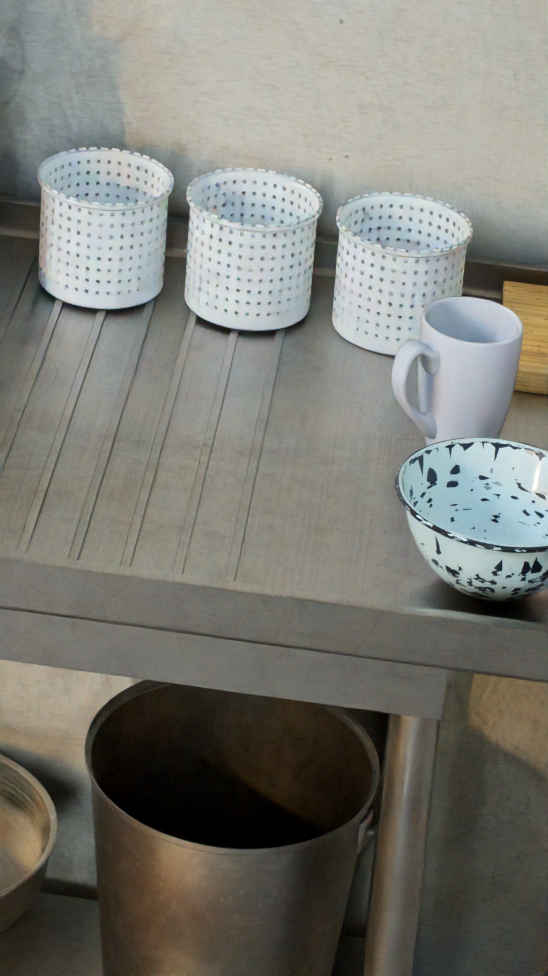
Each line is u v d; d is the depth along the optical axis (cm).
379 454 221.3
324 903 246.0
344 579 204.0
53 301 240.1
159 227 238.9
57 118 248.9
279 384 230.3
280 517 211.1
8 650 201.9
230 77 245.7
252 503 212.6
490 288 249.0
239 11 243.1
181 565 203.0
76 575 196.4
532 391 232.9
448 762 272.4
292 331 239.2
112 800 258.0
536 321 240.3
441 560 198.6
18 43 246.3
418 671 199.0
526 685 267.9
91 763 249.7
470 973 282.2
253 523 209.9
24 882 252.9
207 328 238.2
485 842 275.7
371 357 236.2
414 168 247.4
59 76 247.2
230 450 219.6
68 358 231.0
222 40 244.4
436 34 242.1
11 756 277.3
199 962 244.6
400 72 243.9
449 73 243.4
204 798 265.4
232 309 236.9
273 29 243.5
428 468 206.6
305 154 247.9
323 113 246.2
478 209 248.3
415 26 242.0
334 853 243.4
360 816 243.8
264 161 248.6
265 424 223.3
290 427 223.9
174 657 200.7
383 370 234.3
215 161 249.1
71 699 273.8
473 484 208.8
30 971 269.1
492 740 270.9
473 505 208.7
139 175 244.4
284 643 197.0
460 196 248.0
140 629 200.0
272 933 243.7
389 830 205.4
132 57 245.9
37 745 276.4
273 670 200.2
